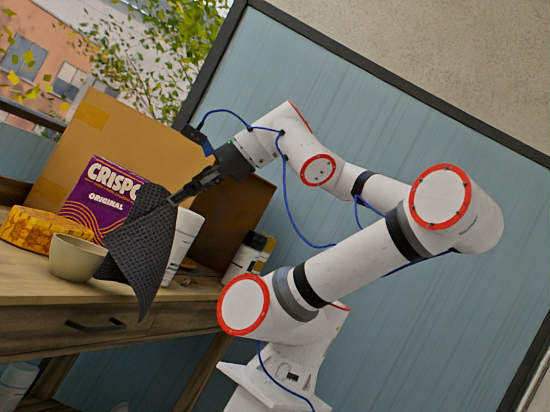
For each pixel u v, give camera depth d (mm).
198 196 2121
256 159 1278
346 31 2359
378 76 2211
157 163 1644
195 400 2122
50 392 2121
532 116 2349
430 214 999
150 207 1265
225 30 2213
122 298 1315
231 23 2213
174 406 2103
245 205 2120
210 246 2120
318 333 1240
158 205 1273
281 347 1246
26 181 1654
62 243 1209
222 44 2213
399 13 2357
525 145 2204
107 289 1300
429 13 2355
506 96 2350
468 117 2206
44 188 1646
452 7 2355
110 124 1646
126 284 1331
